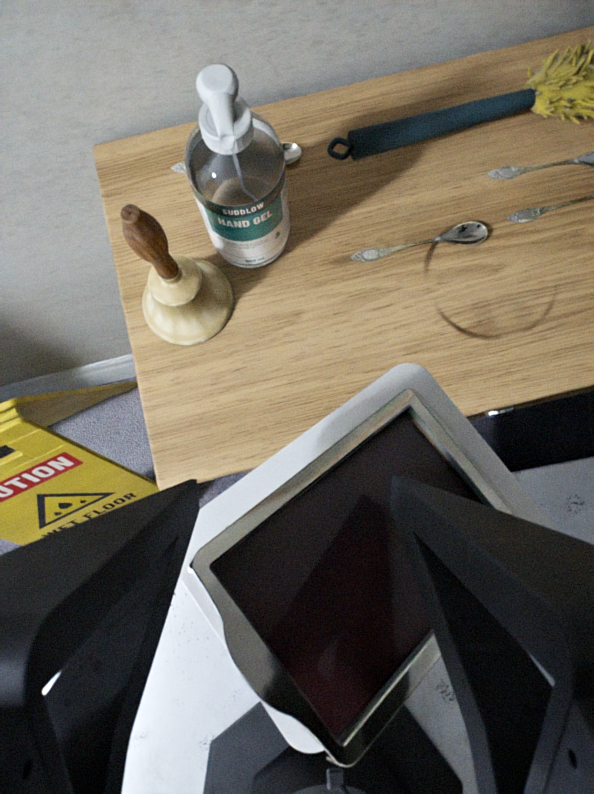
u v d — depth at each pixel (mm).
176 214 509
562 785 70
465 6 497
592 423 1256
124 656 104
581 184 502
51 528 1003
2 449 1285
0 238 668
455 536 101
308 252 498
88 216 668
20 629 69
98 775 91
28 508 897
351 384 474
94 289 857
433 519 112
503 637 106
